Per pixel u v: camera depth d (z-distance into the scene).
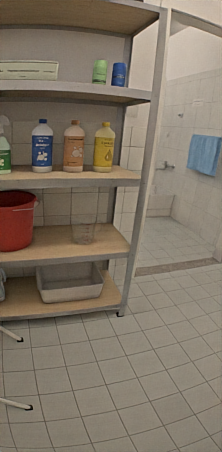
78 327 1.236
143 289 1.618
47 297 1.196
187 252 2.185
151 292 1.590
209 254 2.170
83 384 0.881
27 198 1.113
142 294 1.564
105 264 1.591
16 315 1.111
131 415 0.731
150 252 2.142
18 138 1.060
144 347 1.125
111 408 0.765
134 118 1.186
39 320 1.253
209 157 2.162
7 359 0.956
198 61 2.129
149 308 1.431
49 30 0.821
